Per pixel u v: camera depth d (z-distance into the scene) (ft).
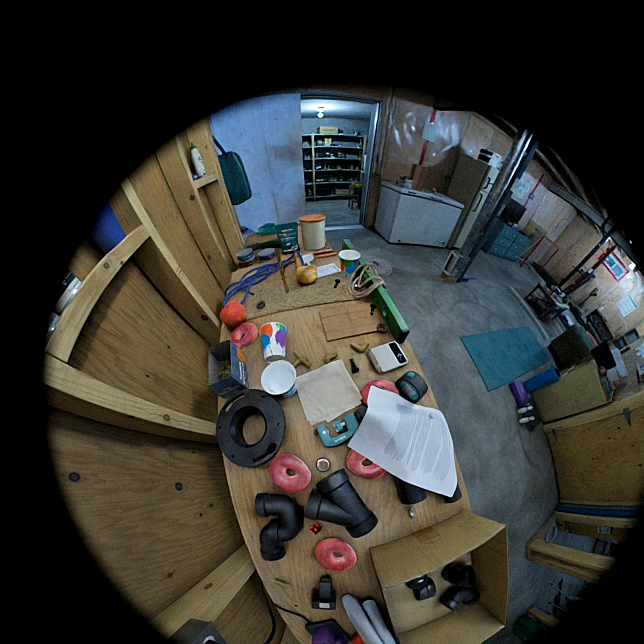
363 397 1.371
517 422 4.169
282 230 1.920
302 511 1.102
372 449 1.192
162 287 0.913
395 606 0.809
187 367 1.373
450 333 5.020
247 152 2.197
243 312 1.498
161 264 0.742
